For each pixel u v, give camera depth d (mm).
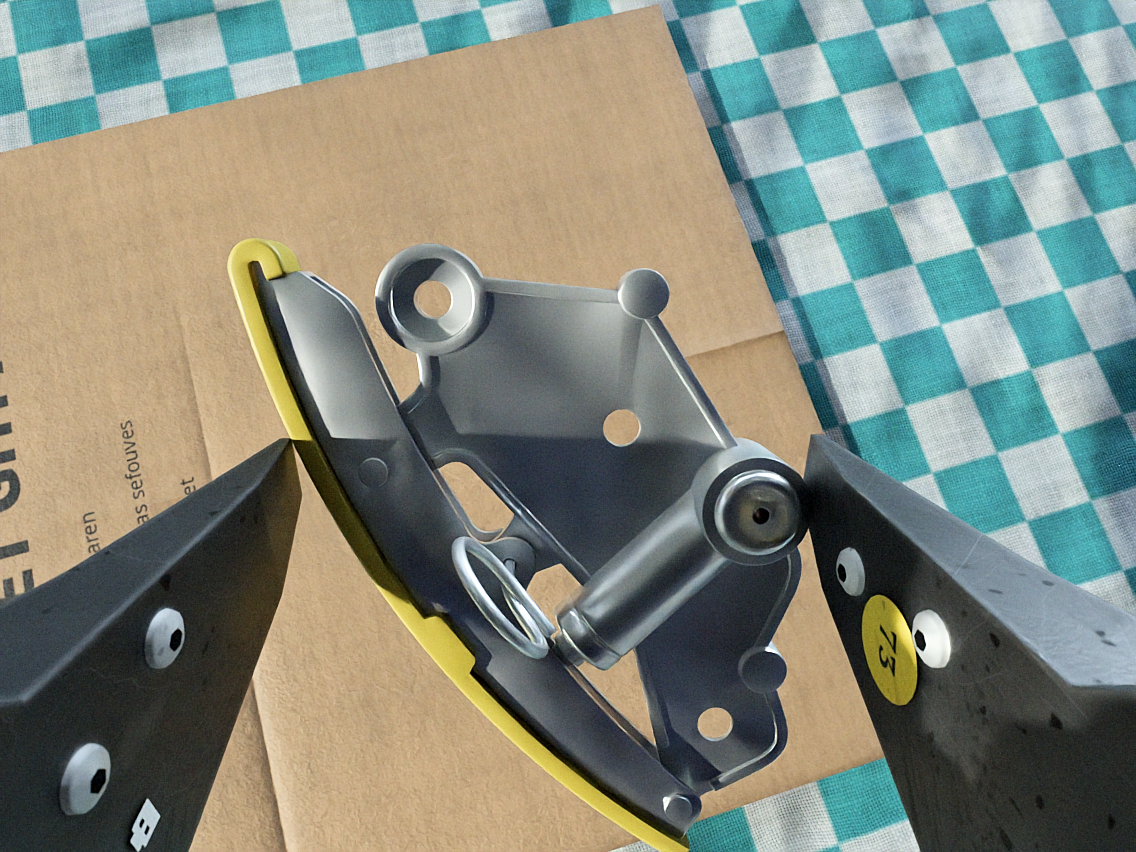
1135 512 226
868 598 107
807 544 216
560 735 133
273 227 232
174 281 227
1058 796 76
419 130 242
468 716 202
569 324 127
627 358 128
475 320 126
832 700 206
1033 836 80
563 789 198
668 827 136
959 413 231
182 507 103
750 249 236
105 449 214
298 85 244
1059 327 239
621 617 128
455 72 247
